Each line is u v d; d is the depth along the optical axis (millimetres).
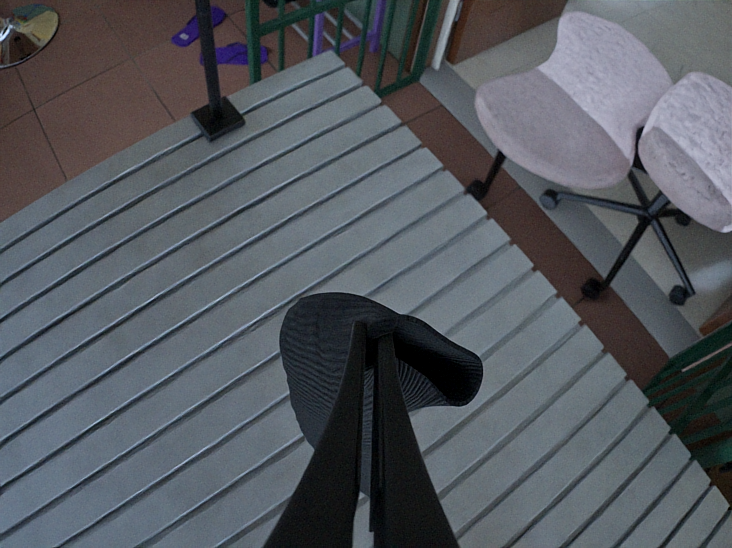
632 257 1774
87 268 692
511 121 1387
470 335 718
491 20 1928
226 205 754
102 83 1822
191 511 596
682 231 1852
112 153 1703
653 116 1323
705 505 653
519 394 692
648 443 682
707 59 2329
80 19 1955
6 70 1812
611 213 1838
